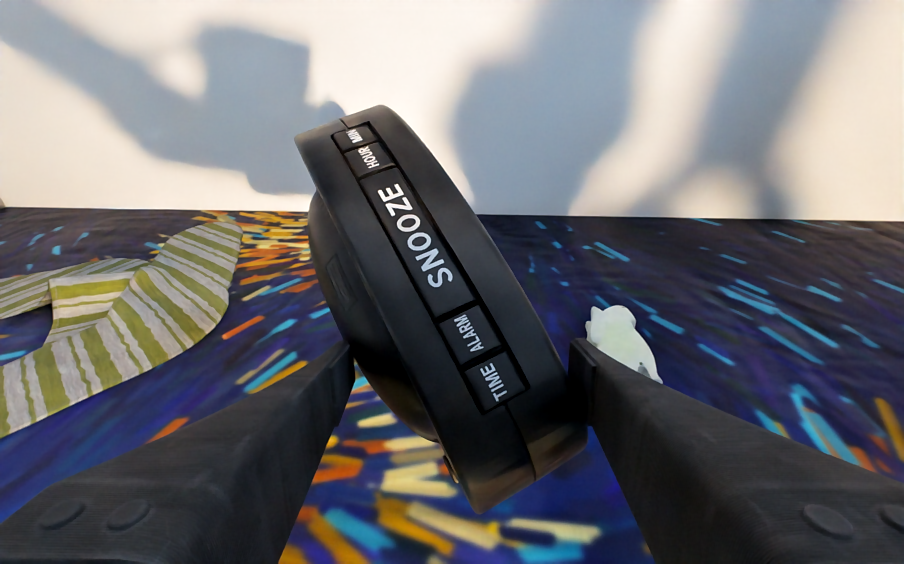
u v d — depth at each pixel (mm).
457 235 117
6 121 475
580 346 116
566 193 444
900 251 368
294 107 428
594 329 260
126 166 489
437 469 203
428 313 110
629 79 379
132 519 52
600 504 186
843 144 387
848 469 58
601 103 392
